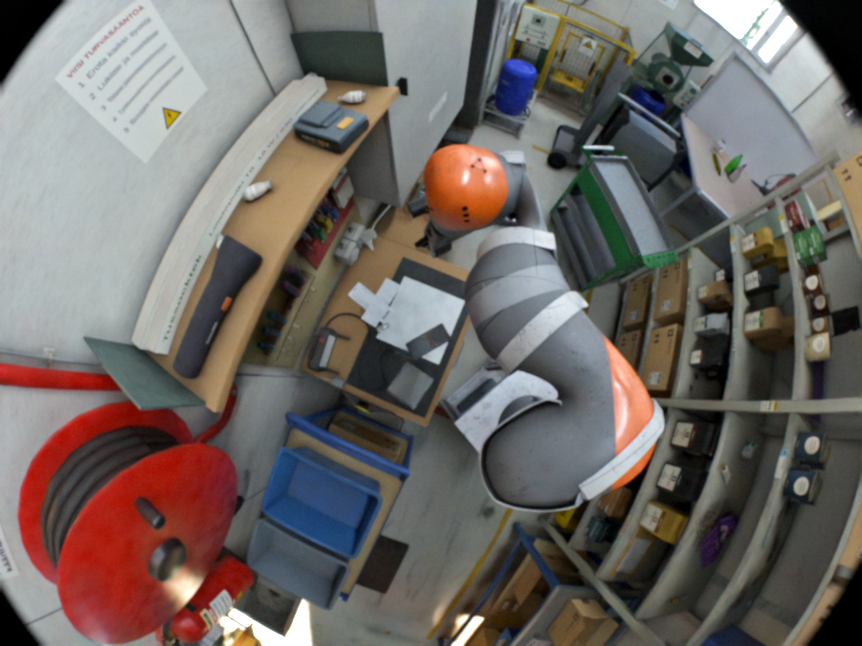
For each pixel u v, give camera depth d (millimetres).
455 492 1820
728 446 674
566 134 2127
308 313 942
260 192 357
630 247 1326
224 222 362
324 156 380
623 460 233
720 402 769
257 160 363
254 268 333
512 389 1022
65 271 165
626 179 1389
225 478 443
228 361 335
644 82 1526
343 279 1120
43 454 122
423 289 1110
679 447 964
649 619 729
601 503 1297
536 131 2269
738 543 547
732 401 703
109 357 236
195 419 543
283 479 930
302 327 938
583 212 1783
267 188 360
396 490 1003
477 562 1731
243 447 815
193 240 329
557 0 1361
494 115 2292
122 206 224
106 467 206
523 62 1608
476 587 1693
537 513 1787
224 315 344
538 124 2287
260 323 685
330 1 236
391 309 1098
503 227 2098
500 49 1716
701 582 572
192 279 344
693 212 2182
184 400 290
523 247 308
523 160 359
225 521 469
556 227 2104
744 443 671
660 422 240
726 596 295
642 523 954
